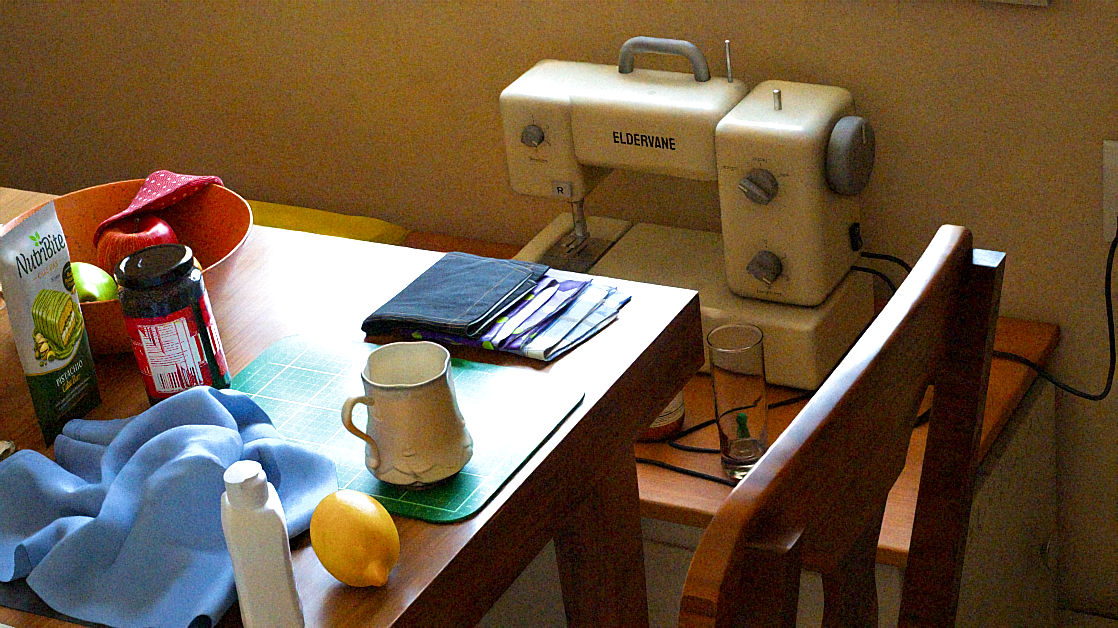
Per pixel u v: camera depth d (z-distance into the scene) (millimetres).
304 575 1792
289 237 2292
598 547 2166
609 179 2774
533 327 2058
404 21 2805
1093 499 2669
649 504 2366
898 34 2513
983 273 1668
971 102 2510
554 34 2715
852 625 1645
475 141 2839
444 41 2792
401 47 2825
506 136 2572
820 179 2422
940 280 1594
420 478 1854
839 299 2515
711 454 2426
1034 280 2574
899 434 1603
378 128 2899
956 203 2575
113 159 3131
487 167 2849
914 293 1569
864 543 1620
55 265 1959
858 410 1493
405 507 1853
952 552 1793
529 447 1910
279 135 2978
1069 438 2647
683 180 2726
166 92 3032
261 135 2992
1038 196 2525
